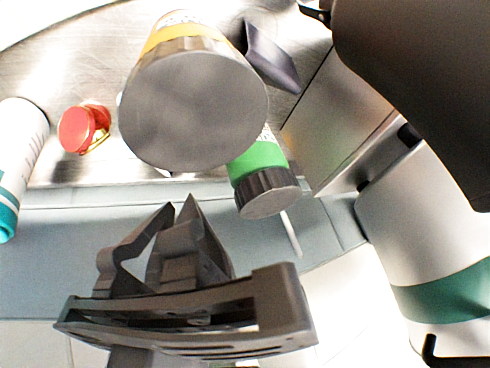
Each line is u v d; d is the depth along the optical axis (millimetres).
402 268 190
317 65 290
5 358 82
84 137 195
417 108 84
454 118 59
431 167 161
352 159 254
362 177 329
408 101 90
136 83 70
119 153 326
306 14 165
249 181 222
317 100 307
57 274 187
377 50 91
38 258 183
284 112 373
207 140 116
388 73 94
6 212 113
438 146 82
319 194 326
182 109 91
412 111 91
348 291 361
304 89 333
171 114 91
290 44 246
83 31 138
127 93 72
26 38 104
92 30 143
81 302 71
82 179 278
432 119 75
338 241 443
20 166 142
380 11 73
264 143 248
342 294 352
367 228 270
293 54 263
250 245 355
